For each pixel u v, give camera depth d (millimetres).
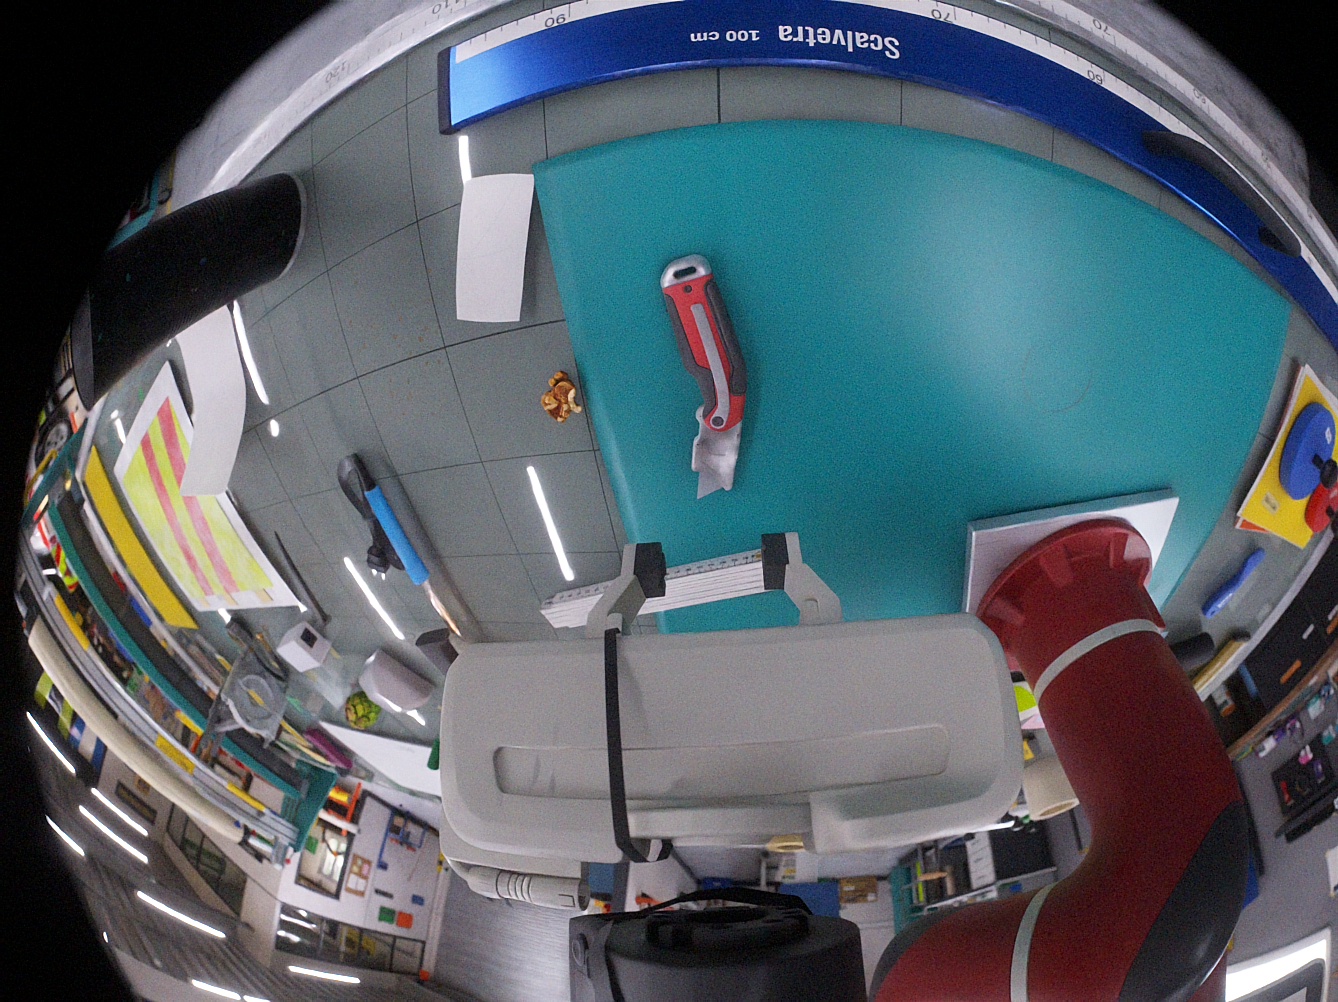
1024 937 179
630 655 142
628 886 3186
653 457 304
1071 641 296
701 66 109
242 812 785
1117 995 106
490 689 137
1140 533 302
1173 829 150
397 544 338
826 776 123
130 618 385
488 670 140
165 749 482
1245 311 139
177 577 393
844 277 209
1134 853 162
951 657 137
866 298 218
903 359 244
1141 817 176
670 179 167
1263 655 1002
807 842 140
